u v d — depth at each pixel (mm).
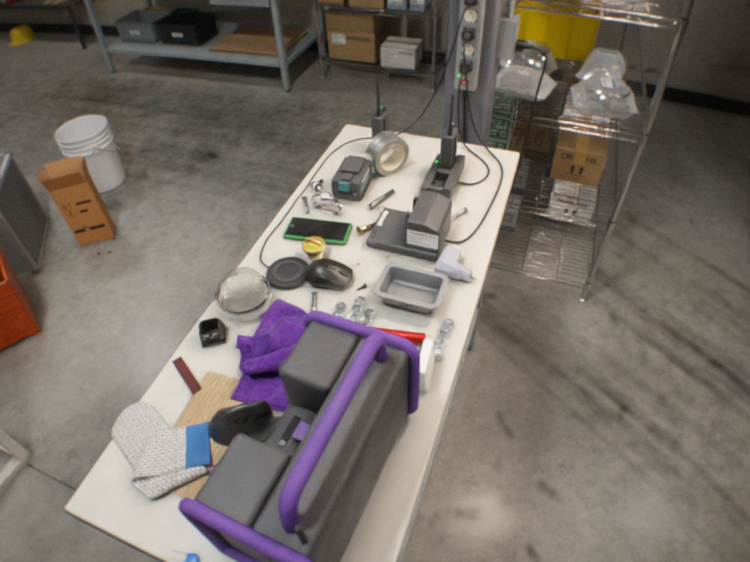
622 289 2260
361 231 1200
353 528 726
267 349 937
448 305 1056
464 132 1579
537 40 2001
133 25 3879
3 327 2055
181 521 771
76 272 2462
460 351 977
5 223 2223
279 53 3464
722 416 1806
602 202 2690
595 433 1793
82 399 1960
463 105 1532
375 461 735
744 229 2514
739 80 3190
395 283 1099
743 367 1947
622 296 2232
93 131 2903
